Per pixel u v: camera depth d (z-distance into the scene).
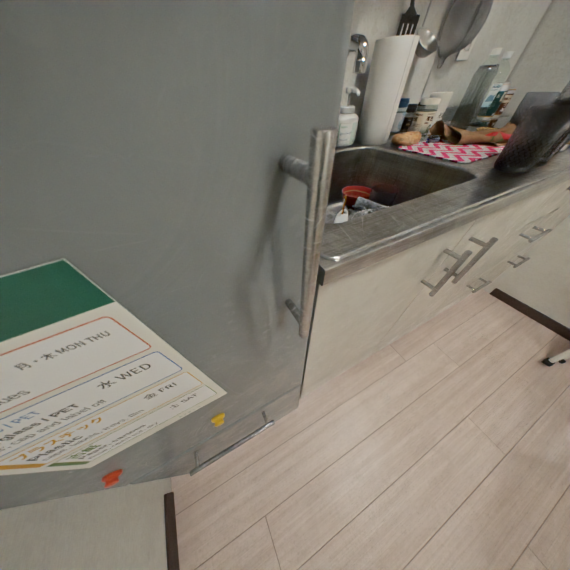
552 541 0.597
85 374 0.153
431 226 0.292
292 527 0.636
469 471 0.708
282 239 0.156
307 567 0.582
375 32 0.558
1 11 0.054
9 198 0.076
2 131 0.066
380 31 0.562
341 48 0.094
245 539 0.623
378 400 0.876
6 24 0.055
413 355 1.010
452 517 0.637
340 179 0.698
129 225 0.101
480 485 0.683
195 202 0.109
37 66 0.061
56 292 0.105
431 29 0.619
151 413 0.247
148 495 0.597
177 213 0.108
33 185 0.077
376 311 0.481
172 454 0.418
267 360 0.313
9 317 0.102
